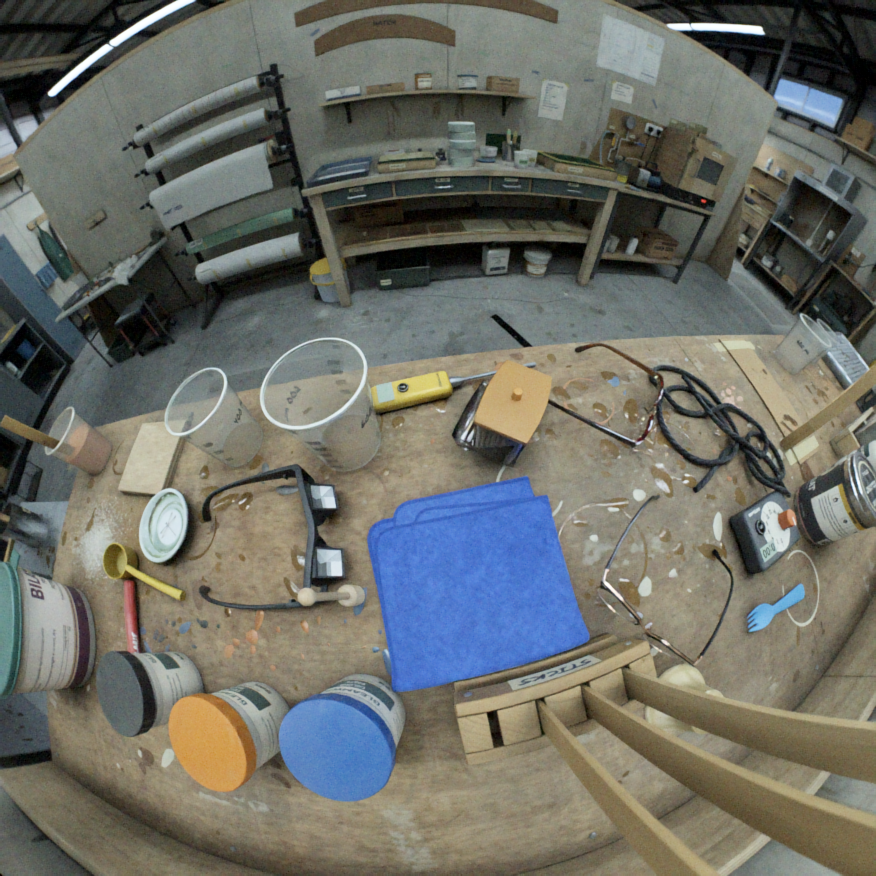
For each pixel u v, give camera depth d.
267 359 1.657
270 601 0.235
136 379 1.613
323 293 1.891
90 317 2.142
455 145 1.221
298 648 0.212
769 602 0.205
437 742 0.170
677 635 0.209
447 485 0.311
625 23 0.786
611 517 0.287
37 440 0.178
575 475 0.316
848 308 1.582
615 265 2.354
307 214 1.770
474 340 1.717
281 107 1.089
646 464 0.321
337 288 1.779
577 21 0.842
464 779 0.147
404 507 0.293
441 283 2.061
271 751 0.124
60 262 1.532
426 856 0.091
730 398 0.379
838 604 0.167
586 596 0.244
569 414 0.329
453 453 0.332
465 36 0.976
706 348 0.446
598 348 0.430
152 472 0.288
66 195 0.766
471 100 1.370
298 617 0.230
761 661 0.167
